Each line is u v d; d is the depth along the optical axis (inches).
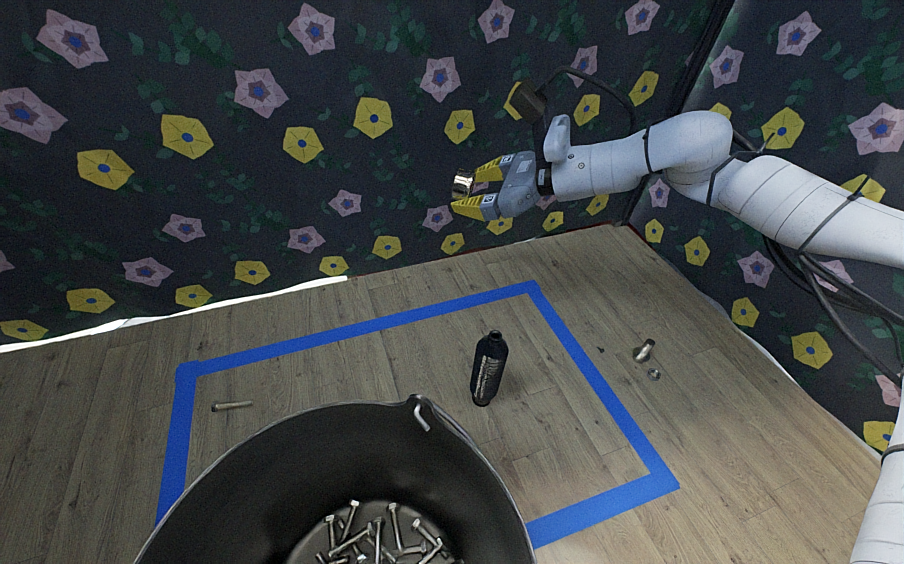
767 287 28.07
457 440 15.31
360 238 30.58
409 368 27.13
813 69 22.95
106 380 25.62
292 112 22.55
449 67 23.60
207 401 24.88
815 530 21.12
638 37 26.45
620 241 37.89
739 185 16.22
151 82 19.28
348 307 30.76
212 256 27.45
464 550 18.45
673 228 34.68
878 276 22.27
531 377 27.01
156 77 19.19
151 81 19.25
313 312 30.27
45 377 25.59
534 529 20.63
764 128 26.12
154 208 23.73
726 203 17.04
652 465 23.16
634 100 30.08
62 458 22.17
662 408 25.77
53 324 26.94
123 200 22.68
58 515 20.23
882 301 22.26
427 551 19.62
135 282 26.57
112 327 39.86
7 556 18.97
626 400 26.07
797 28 23.10
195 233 25.80
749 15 25.62
